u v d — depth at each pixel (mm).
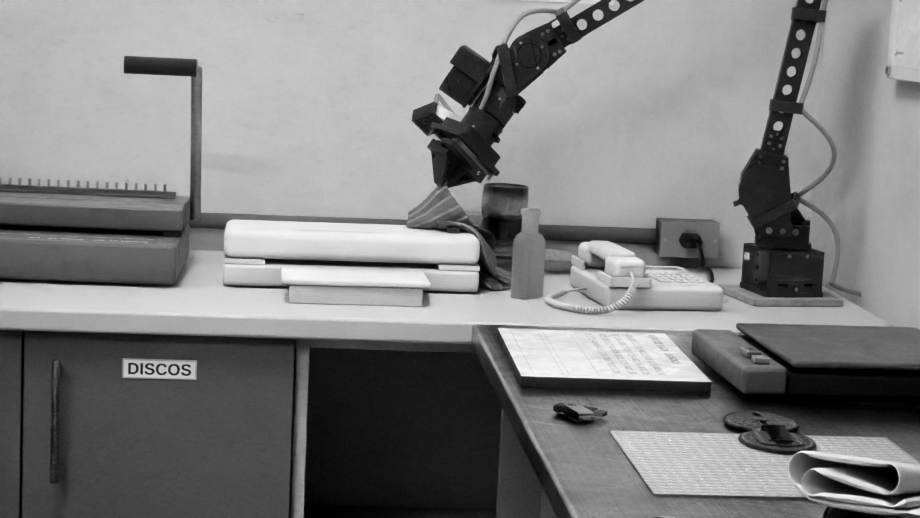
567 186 3107
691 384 2115
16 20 2995
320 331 2487
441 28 3054
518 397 2045
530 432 1888
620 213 3121
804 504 1656
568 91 3086
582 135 3098
